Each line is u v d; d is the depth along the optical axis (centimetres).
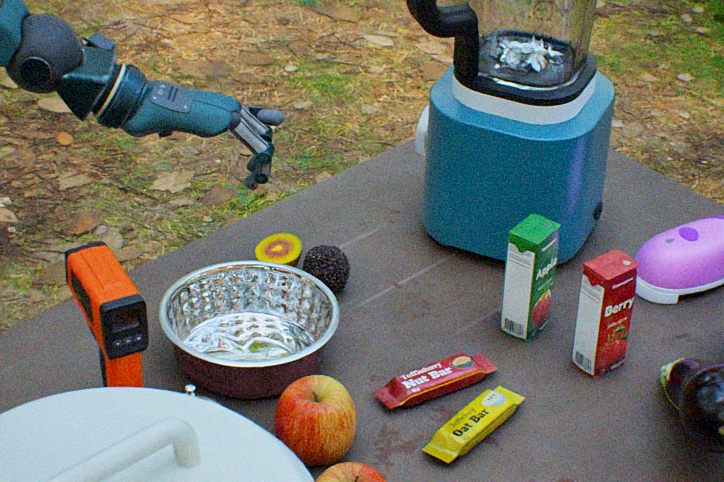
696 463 172.9
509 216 194.3
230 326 187.8
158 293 192.8
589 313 180.2
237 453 119.9
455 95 194.1
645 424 177.6
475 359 183.7
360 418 177.0
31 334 186.1
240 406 177.8
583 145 190.9
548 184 191.5
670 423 177.8
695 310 193.6
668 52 427.8
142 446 114.4
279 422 169.2
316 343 176.8
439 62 419.2
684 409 166.4
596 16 441.7
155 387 179.8
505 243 196.2
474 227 196.9
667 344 188.4
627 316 181.6
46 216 361.1
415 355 185.5
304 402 167.9
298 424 167.4
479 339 188.1
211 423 122.4
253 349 184.7
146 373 181.5
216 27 429.3
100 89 177.8
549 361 185.4
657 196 212.0
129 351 169.7
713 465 172.7
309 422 167.1
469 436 172.3
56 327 187.2
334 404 167.9
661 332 190.1
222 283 187.7
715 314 193.1
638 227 206.5
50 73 176.4
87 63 179.1
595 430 176.6
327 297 183.4
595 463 172.5
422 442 174.3
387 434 175.1
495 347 187.1
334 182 212.0
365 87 408.5
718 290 196.8
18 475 117.2
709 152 390.3
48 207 363.4
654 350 187.5
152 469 118.2
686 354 187.1
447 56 421.2
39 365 181.9
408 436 175.0
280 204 207.8
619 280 177.8
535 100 188.8
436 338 188.0
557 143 188.9
